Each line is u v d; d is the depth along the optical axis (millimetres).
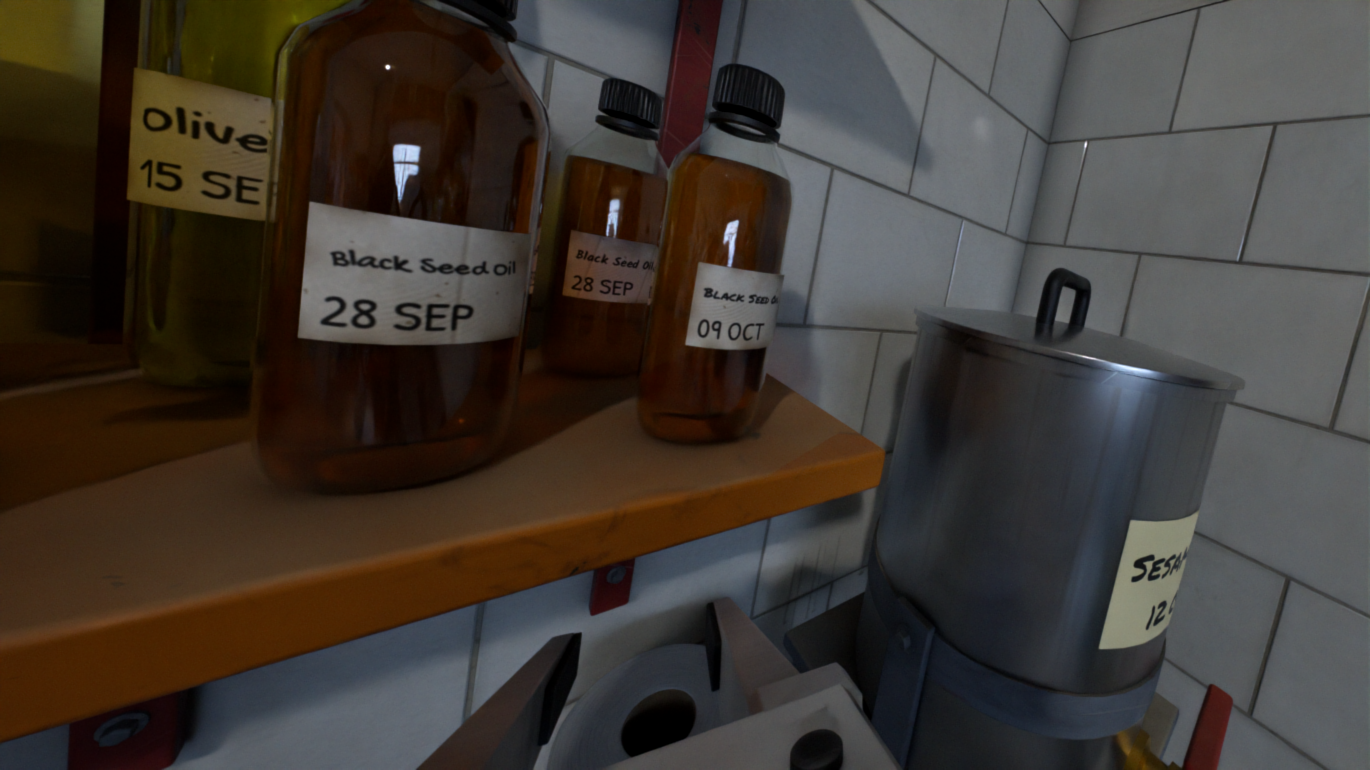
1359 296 395
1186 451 224
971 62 484
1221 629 444
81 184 162
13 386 128
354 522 103
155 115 128
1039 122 604
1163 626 247
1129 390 213
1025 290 636
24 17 149
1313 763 391
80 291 165
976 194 537
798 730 54
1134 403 213
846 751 50
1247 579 433
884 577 283
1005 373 230
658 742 288
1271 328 436
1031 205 631
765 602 429
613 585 310
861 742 51
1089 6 603
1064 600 222
